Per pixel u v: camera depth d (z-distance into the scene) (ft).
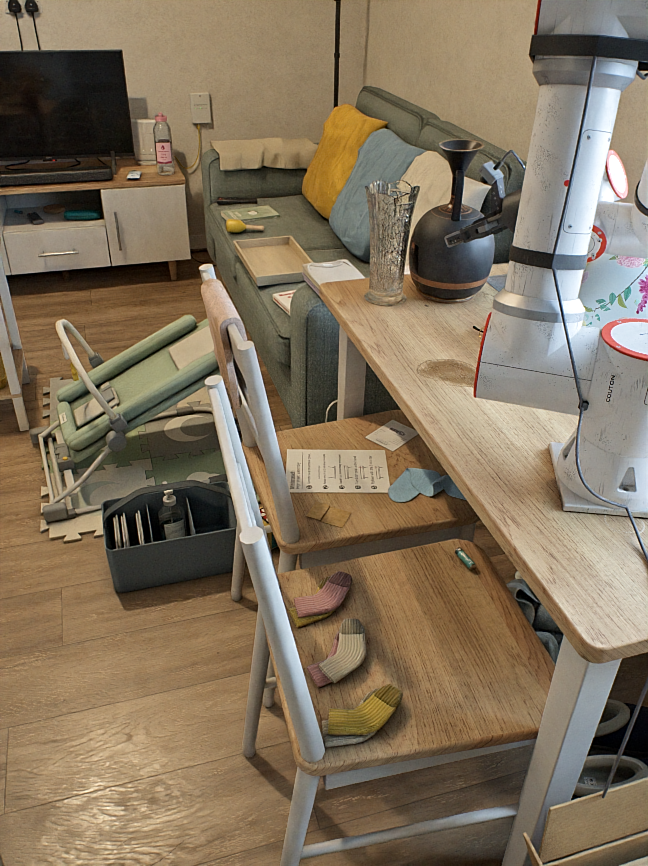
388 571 4.306
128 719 5.180
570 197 2.889
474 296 5.188
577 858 3.271
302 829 3.599
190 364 6.846
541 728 3.370
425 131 8.240
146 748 4.999
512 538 3.131
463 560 4.347
